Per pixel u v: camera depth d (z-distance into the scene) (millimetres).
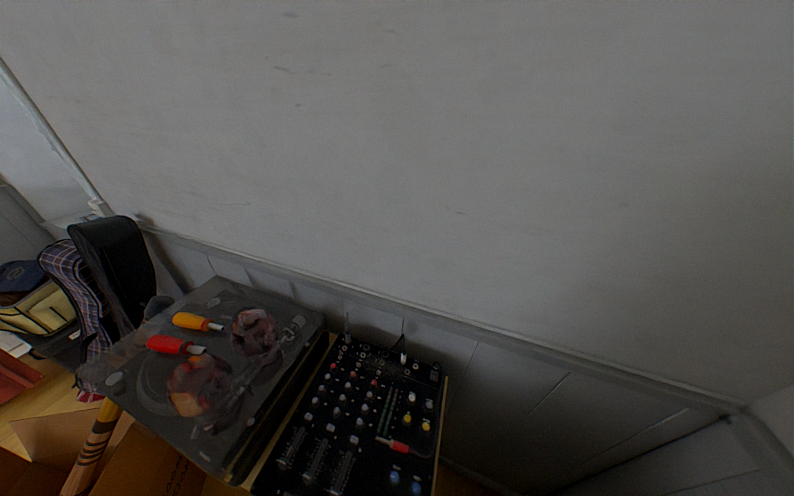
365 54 355
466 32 301
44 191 1449
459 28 302
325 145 462
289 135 480
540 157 343
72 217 1532
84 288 902
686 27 239
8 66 721
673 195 311
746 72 240
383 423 491
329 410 510
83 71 608
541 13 269
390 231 515
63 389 1348
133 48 510
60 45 588
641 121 286
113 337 1062
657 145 291
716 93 254
